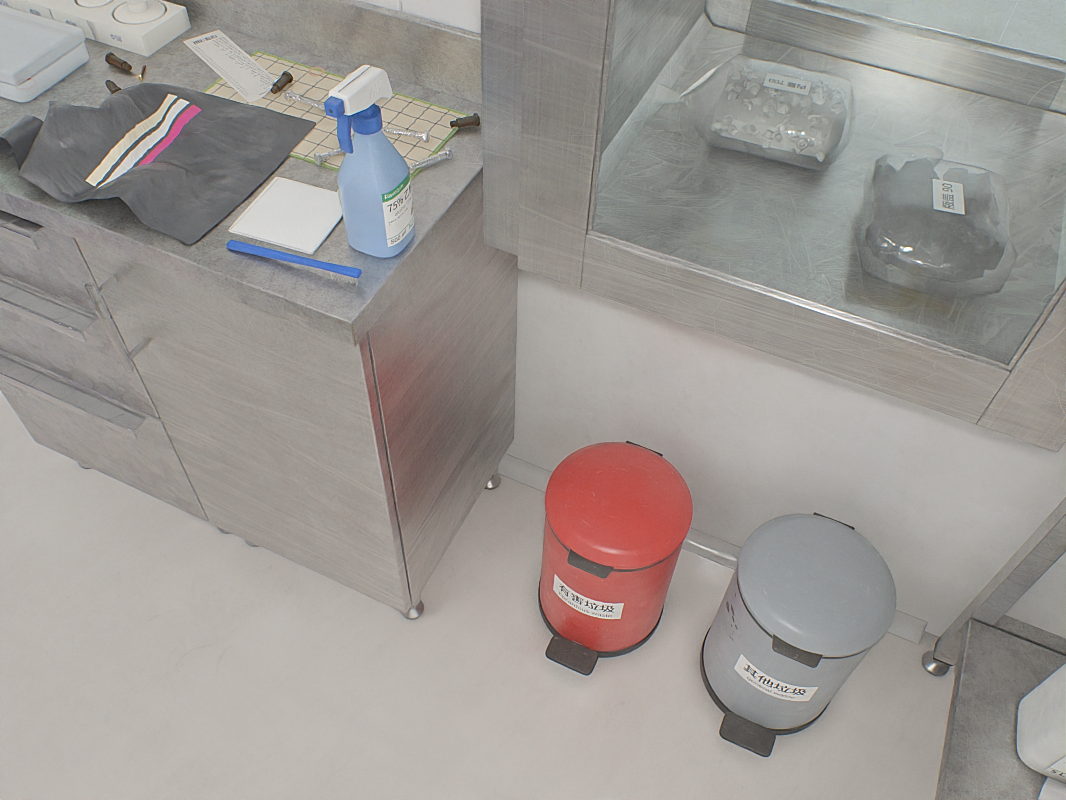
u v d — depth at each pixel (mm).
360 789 1530
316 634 1706
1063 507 1294
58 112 1126
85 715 1594
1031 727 1358
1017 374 895
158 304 1194
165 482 1660
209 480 1559
